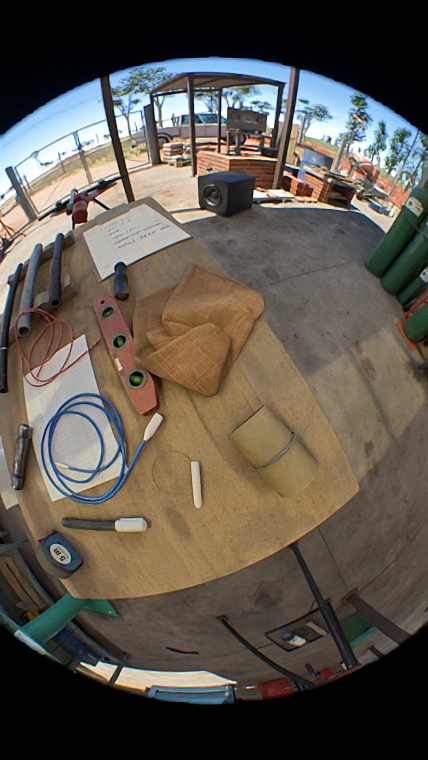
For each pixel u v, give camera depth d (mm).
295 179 1760
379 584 600
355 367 1159
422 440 982
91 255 360
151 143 2049
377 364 1169
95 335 295
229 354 279
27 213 1946
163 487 230
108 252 357
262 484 232
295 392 268
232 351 281
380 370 1155
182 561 197
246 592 735
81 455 237
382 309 1333
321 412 259
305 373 1144
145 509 220
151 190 2006
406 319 1309
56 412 250
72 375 272
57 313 313
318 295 1332
